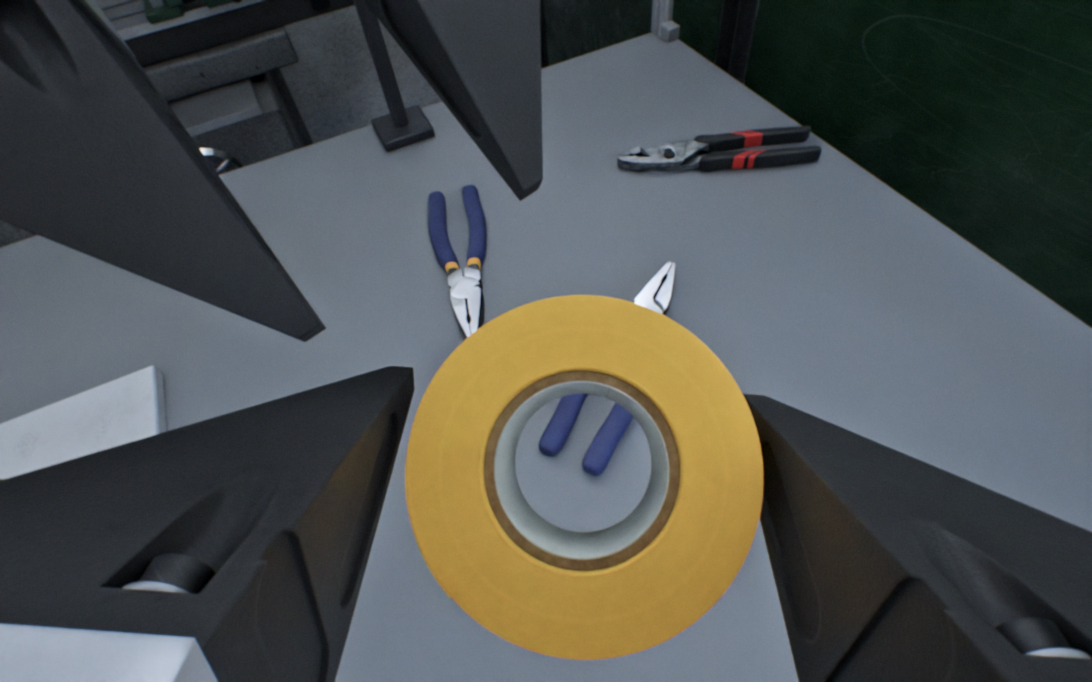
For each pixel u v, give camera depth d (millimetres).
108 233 79
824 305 485
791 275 508
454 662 348
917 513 67
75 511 55
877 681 61
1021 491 379
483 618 85
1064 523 68
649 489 107
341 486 69
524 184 99
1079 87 603
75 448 449
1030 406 414
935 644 53
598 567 87
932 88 741
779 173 592
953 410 418
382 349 499
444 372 91
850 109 865
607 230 564
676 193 588
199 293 85
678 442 88
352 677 348
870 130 849
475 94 93
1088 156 620
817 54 878
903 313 473
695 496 86
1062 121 628
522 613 85
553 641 84
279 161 686
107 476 61
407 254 569
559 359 90
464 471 89
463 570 86
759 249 531
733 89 692
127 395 476
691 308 496
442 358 487
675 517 86
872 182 572
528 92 96
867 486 73
